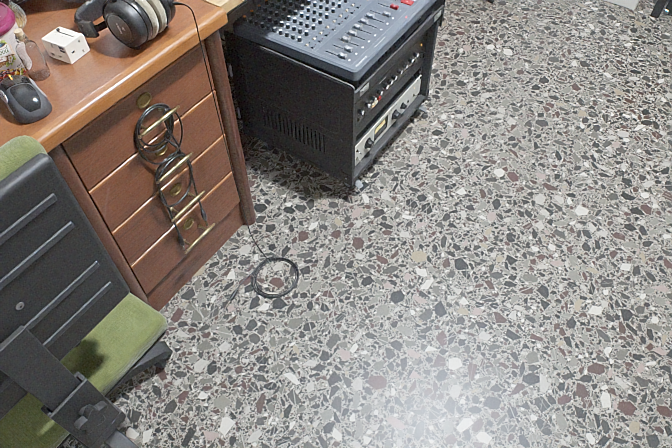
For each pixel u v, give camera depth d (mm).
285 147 1836
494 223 1763
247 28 1545
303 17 1579
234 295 1588
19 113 942
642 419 1373
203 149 1386
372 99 1645
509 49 2349
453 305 1579
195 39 1145
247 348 1497
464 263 1668
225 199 1581
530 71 2254
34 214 684
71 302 818
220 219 1606
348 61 1448
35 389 818
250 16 1583
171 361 1473
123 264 1294
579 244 1711
